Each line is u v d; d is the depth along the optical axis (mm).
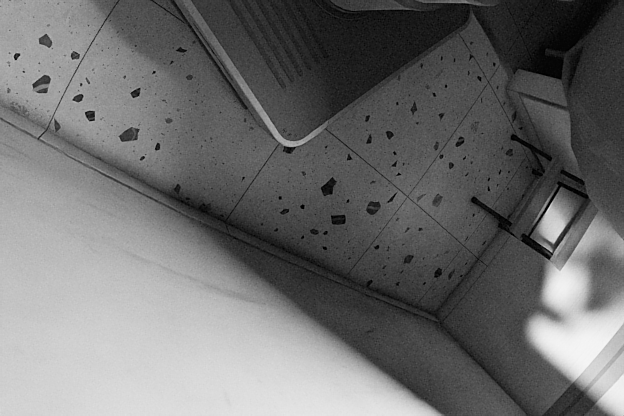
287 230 1183
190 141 910
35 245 425
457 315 1799
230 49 590
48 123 716
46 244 446
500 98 1345
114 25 691
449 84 1193
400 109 1153
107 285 484
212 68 847
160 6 719
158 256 662
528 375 1363
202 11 537
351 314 1102
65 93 707
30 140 638
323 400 592
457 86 1214
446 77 1173
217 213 1043
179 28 764
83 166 737
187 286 644
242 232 1096
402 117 1171
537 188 1354
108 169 809
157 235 730
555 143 1390
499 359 1510
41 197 524
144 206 802
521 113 1406
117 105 782
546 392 1263
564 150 1371
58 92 697
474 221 1650
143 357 414
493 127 1404
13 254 377
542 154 1384
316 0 603
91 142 791
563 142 1319
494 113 1368
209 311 622
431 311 1871
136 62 757
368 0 506
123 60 740
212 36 566
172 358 452
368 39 690
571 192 1569
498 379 1464
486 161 1483
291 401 535
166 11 731
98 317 415
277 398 521
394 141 1204
